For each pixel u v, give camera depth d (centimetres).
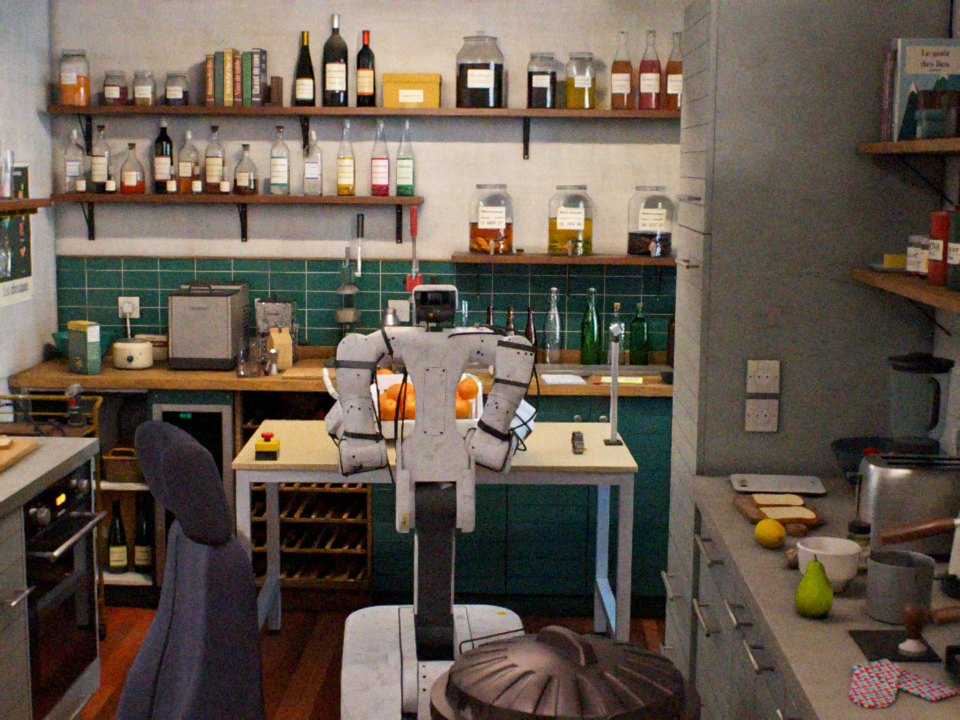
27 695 354.2
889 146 319.8
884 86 341.7
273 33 559.6
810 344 361.1
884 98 341.6
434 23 557.3
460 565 529.5
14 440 390.4
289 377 521.2
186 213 570.8
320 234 570.5
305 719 434.1
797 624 247.0
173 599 268.9
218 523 244.5
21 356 536.3
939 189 354.5
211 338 536.3
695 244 374.3
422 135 563.7
